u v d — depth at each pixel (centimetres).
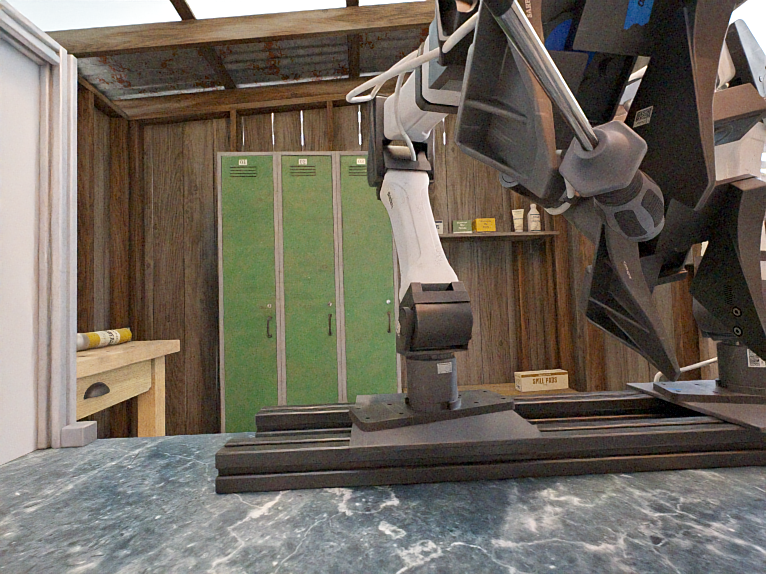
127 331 146.8
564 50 19.8
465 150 19.6
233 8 179.8
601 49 18.6
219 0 176.2
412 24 187.1
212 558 27.1
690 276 147.5
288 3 181.4
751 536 27.5
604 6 17.6
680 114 16.1
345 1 182.5
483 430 38.5
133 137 227.9
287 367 183.7
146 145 236.9
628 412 51.5
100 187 213.8
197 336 233.6
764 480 35.5
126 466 43.5
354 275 188.0
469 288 246.7
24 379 48.4
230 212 185.3
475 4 28.1
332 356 185.5
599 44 18.4
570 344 236.1
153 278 233.5
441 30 28.0
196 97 236.1
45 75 52.1
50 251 51.7
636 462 37.9
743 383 45.5
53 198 51.4
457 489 35.7
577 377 233.2
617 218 15.8
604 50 18.6
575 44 18.4
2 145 46.5
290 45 210.9
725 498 32.6
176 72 220.6
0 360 45.4
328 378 184.8
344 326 186.6
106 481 39.9
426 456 37.1
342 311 186.8
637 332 27.9
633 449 38.6
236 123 233.3
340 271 187.6
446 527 29.8
